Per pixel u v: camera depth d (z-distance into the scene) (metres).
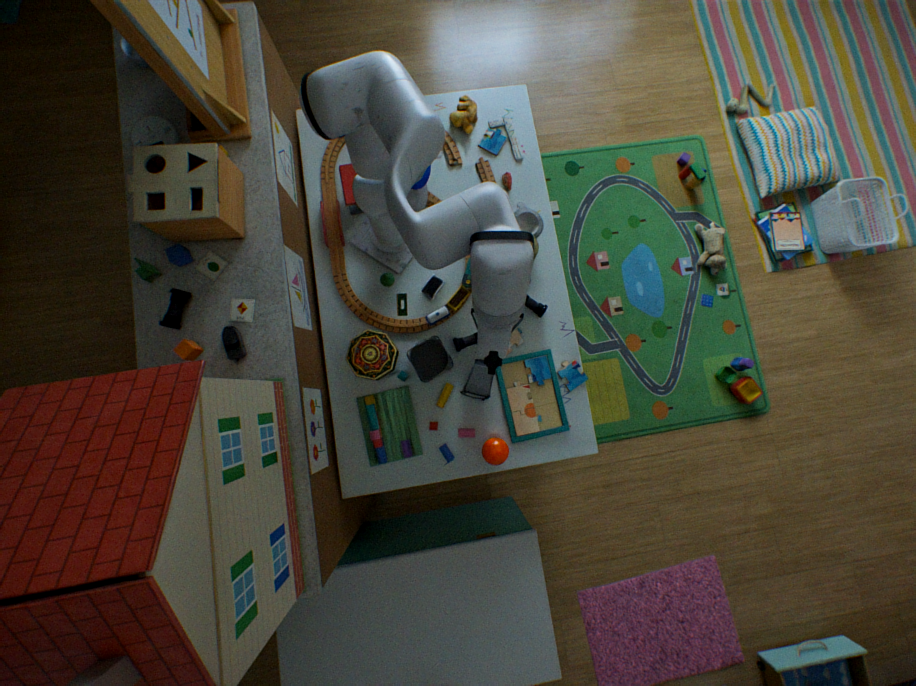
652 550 1.732
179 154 0.891
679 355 1.843
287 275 1.025
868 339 1.902
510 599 1.246
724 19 2.079
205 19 0.984
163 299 0.976
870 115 2.049
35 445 0.553
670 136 1.986
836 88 2.060
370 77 0.548
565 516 1.732
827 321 1.904
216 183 0.888
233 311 0.978
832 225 1.958
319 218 1.248
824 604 1.740
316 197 1.256
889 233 1.828
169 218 0.872
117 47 1.052
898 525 1.798
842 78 2.068
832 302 1.917
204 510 0.591
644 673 1.663
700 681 1.676
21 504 0.507
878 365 1.888
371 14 1.989
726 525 1.761
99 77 1.878
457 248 0.499
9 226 1.772
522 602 1.247
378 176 0.868
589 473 1.760
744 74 2.044
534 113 1.965
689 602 1.708
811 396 1.854
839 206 1.973
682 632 1.691
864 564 1.769
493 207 0.494
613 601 1.693
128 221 0.996
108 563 0.464
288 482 0.900
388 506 1.702
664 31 2.059
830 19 2.108
